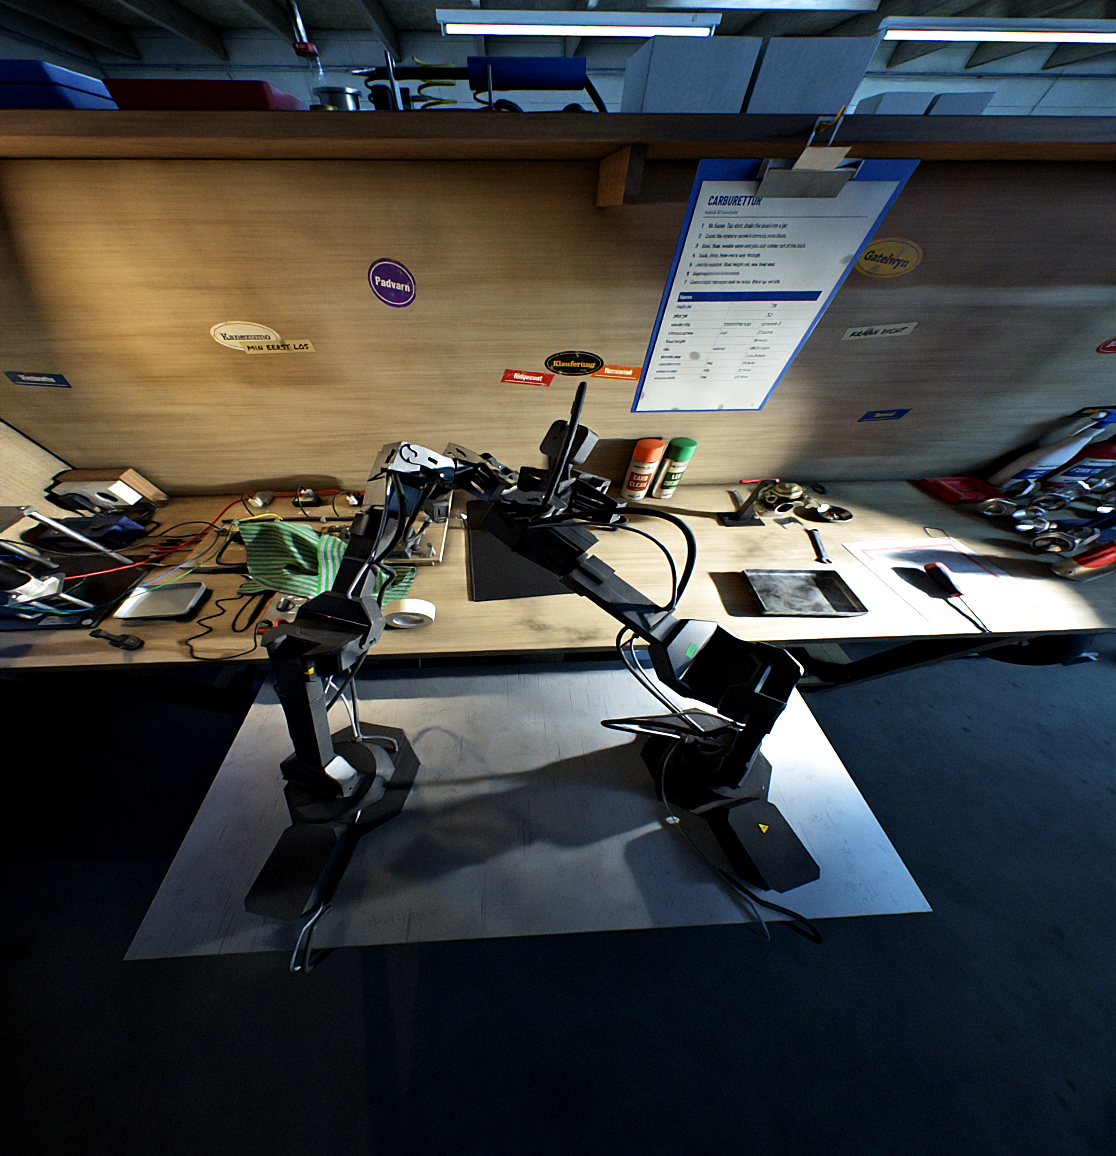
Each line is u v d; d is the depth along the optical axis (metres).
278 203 0.505
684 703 0.698
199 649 0.656
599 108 0.373
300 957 0.923
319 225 0.527
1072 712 1.373
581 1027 0.843
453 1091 0.782
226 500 0.995
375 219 0.524
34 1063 0.808
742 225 0.403
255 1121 0.756
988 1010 0.861
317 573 0.762
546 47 2.574
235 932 0.476
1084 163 0.503
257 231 0.530
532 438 0.881
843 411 0.848
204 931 0.477
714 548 0.852
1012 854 1.070
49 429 0.805
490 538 0.876
